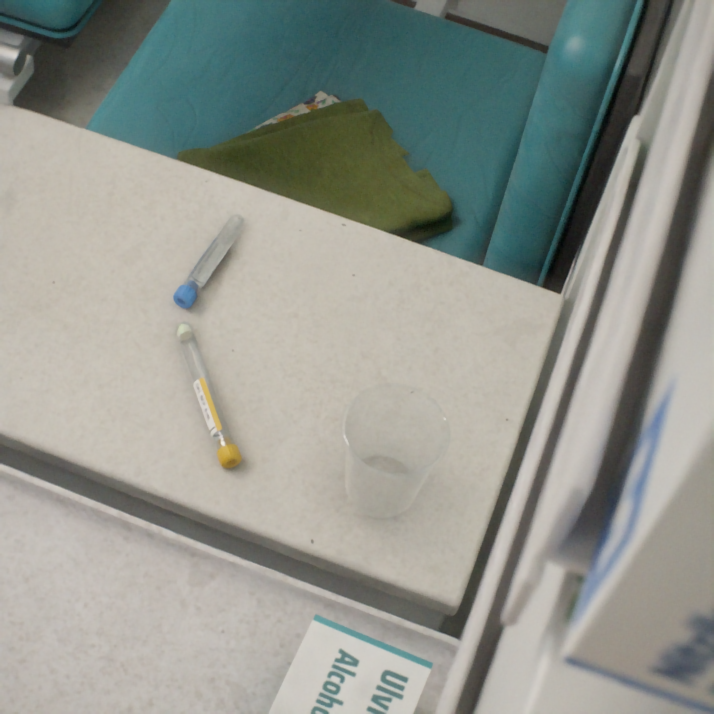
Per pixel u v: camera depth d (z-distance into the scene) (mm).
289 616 784
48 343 911
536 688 236
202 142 1371
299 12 1487
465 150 1404
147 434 883
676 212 265
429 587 848
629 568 183
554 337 1024
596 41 890
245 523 858
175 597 783
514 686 270
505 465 901
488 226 1361
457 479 891
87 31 2174
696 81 255
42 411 883
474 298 970
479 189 1377
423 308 961
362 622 784
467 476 893
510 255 1058
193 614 778
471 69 1469
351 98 1425
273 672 765
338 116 1370
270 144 1339
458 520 875
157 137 1368
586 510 228
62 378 898
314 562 862
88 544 794
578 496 206
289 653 772
